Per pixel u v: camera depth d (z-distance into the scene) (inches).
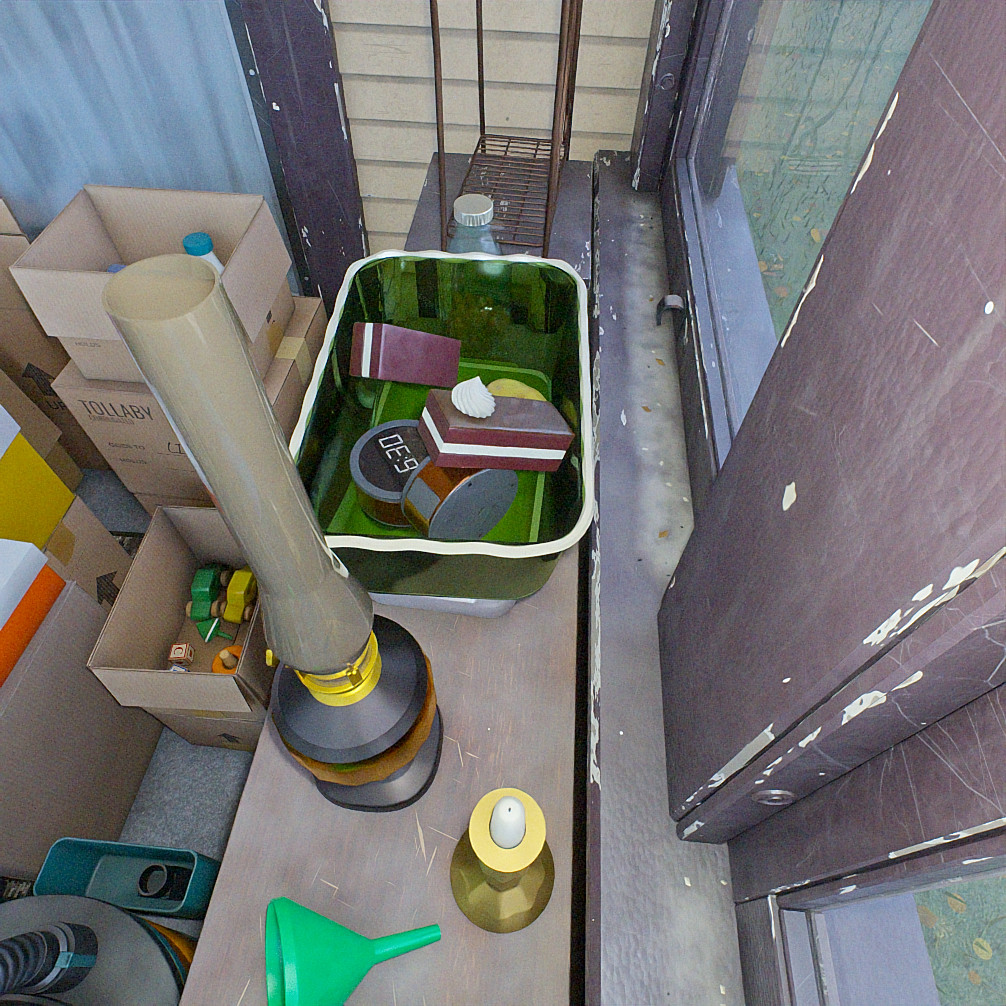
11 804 39.80
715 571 17.09
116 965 33.35
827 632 10.65
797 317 12.94
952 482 7.80
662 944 17.94
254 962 20.27
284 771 23.60
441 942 20.65
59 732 43.32
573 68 37.68
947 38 8.62
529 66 40.88
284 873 21.70
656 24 36.21
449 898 21.36
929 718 9.94
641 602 24.14
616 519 26.33
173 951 35.58
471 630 26.98
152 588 47.70
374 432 25.24
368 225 50.57
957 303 7.97
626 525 26.16
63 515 50.59
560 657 26.35
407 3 38.78
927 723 10.11
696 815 17.60
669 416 29.76
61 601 42.62
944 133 8.52
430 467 21.73
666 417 29.72
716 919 18.31
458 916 21.07
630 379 31.15
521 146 44.92
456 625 27.10
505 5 38.47
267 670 44.91
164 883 39.79
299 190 47.60
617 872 18.95
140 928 34.39
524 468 22.24
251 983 19.96
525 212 39.27
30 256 40.26
